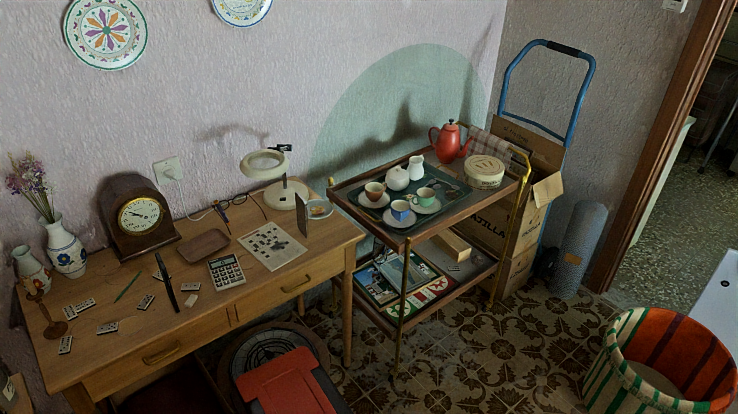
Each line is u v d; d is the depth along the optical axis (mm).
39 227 1326
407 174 1744
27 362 1501
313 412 1290
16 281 1356
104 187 1392
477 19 2071
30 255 1250
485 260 2117
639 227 2524
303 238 1524
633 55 1798
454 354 2040
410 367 1985
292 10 1499
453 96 2227
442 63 2067
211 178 1613
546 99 2168
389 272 1990
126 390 1751
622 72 1854
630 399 1621
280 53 1547
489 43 2204
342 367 1979
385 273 1984
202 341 1353
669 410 1514
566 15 1947
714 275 1778
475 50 2165
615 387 1670
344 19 1639
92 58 1190
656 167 1883
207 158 1566
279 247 1480
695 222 2804
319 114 1774
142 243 1420
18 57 1104
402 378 1943
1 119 1142
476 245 2167
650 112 1826
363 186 1766
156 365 1281
